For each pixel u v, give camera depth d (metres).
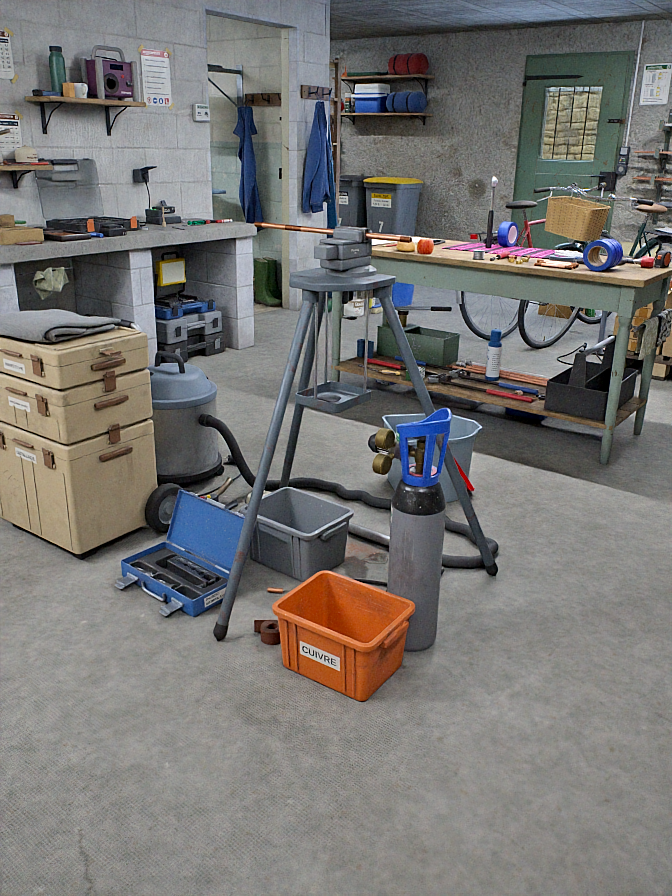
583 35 7.052
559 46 7.201
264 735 1.791
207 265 5.024
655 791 1.662
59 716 1.834
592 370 3.776
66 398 2.289
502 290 3.434
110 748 1.742
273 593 2.354
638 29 6.786
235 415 3.864
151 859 1.477
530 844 1.528
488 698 1.929
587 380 3.804
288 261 6.183
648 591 2.414
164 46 4.695
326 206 6.277
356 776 1.682
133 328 2.610
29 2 3.978
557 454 3.473
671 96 6.779
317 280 2.100
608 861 1.496
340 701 1.906
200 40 4.901
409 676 2.002
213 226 4.682
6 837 1.515
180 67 4.819
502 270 3.344
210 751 1.741
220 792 1.632
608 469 3.324
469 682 1.985
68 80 4.243
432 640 2.114
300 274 2.188
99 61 4.157
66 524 2.447
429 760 1.731
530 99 7.448
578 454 3.479
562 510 2.938
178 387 2.892
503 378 3.937
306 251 6.204
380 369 4.041
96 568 2.466
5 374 2.437
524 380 3.876
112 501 2.520
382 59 8.266
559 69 7.221
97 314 4.254
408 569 2.010
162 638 2.129
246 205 6.399
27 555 2.532
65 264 4.486
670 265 3.409
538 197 7.657
